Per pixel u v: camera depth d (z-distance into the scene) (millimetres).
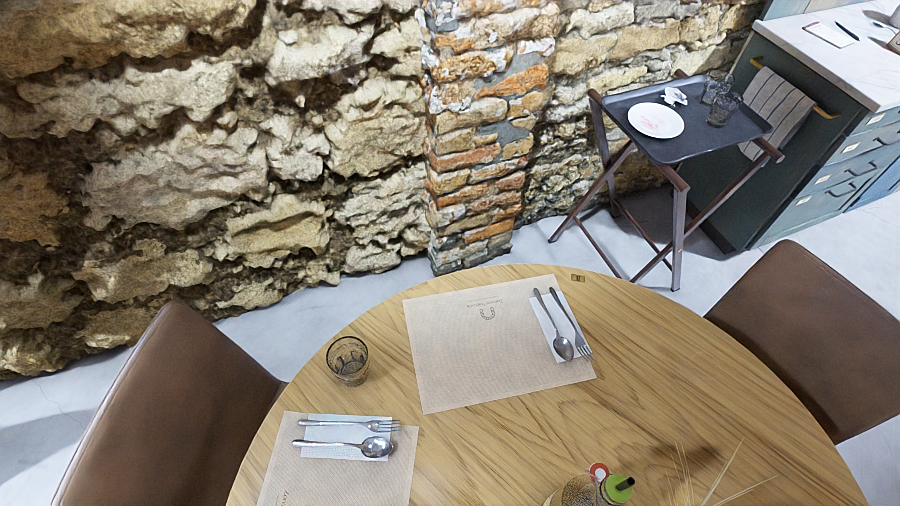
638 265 2064
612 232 2175
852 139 1500
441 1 1064
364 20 1176
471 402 930
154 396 903
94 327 1639
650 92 1513
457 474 850
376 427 891
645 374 971
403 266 2037
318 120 1352
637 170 2162
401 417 910
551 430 900
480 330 1026
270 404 1208
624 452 877
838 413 1056
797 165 1638
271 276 1786
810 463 866
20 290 1364
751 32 1647
